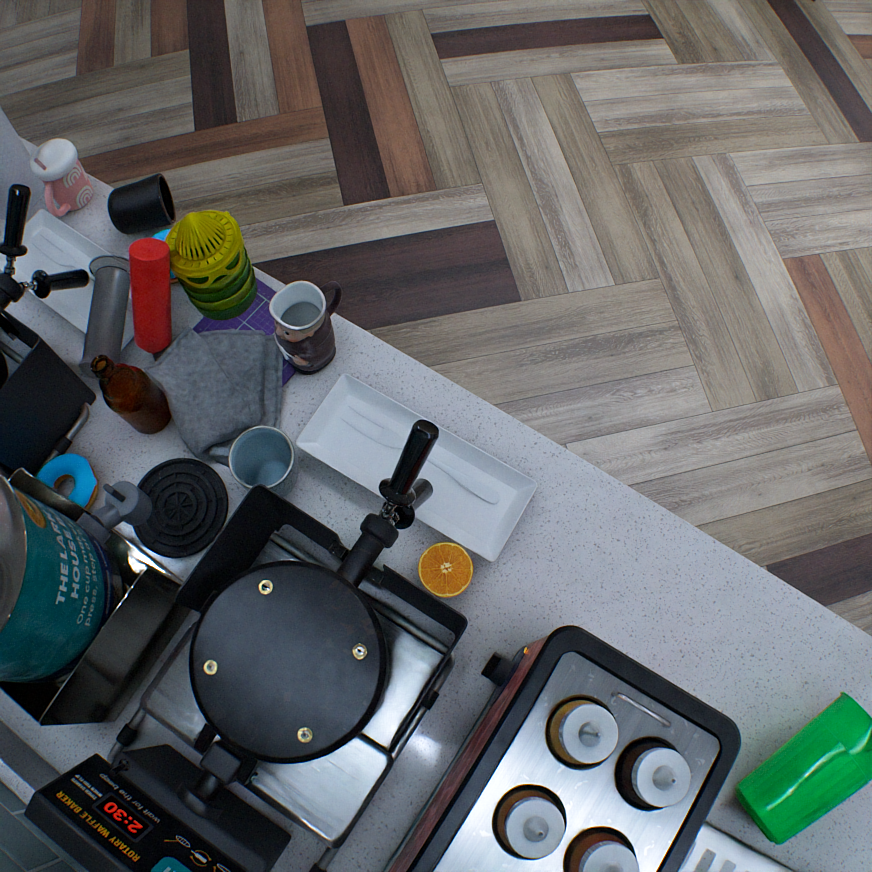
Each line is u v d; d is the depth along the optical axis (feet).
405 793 2.722
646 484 6.153
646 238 7.057
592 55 8.004
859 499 6.124
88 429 3.236
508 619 2.970
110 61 7.933
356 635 2.328
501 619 2.970
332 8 8.239
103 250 3.505
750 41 8.239
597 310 6.747
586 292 6.814
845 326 6.761
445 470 3.135
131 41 8.058
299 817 2.631
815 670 2.893
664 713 2.141
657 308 6.770
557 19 8.228
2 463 3.105
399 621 2.912
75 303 3.451
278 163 7.324
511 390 6.442
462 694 2.862
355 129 7.500
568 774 2.078
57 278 3.186
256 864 2.143
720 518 6.053
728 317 6.755
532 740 2.113
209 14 8.217
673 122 7.647
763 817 2.427
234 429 3.101
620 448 6.265
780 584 3.027
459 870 1.977
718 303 6.808
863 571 5.890
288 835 2.593
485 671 2.702
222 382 3.185
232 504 3.124
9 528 1.783
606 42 8.099
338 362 3.369
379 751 2.726
